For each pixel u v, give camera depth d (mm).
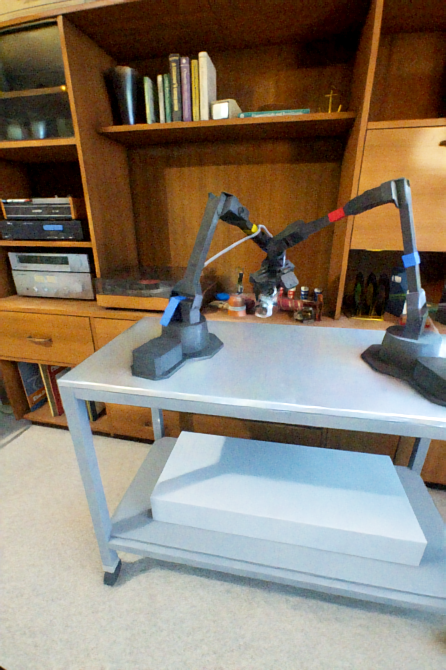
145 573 988
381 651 807
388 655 798
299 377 697
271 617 880
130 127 1161
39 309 1311
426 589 761
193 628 856
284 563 819
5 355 1458
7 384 1531
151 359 673
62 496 1260
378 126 916
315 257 1424
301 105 1220
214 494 910
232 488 930
